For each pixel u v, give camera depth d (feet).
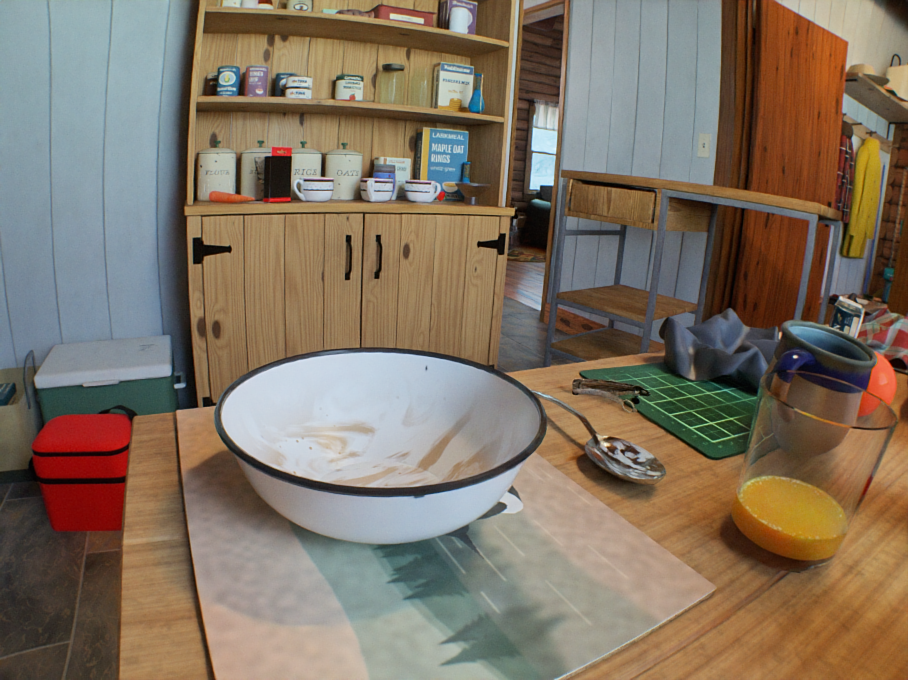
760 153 7.330
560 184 10.982
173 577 0.690
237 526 0.810
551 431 1.270
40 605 3.053
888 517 0.887
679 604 0.689
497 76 6.166
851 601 0.673
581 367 1.723
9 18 4.139
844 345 1.190
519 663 0.593
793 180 7.796
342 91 5.755
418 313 6.138
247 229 5.001
